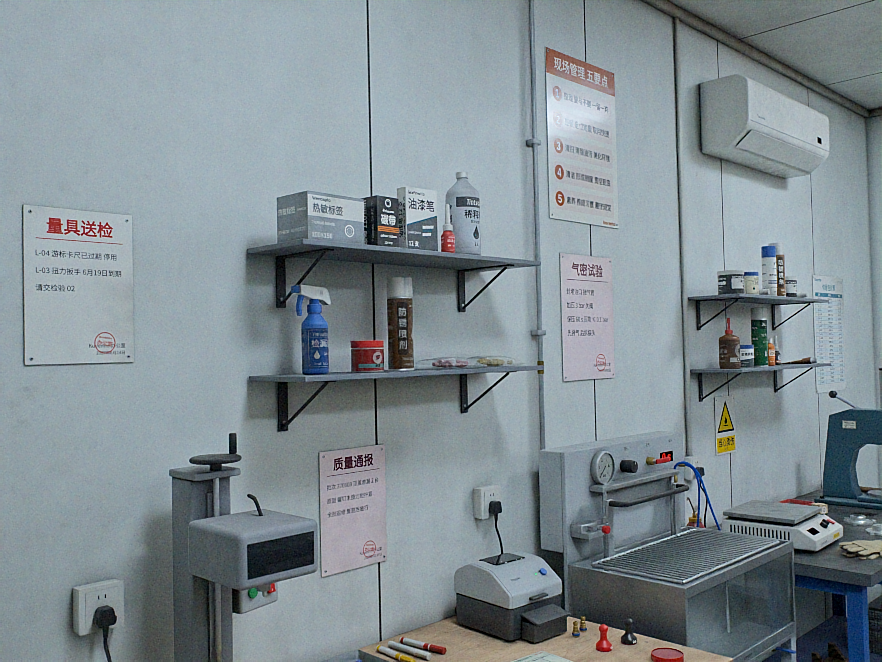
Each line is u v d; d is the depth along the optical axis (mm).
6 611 1520
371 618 2125
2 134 1543
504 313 2533
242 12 1916
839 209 4541
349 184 2122
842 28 3584
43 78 1598
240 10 1913
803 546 2927
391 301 2053
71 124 1633
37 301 1573
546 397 2665
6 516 1526
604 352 2896
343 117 2116
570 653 2022
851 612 2712
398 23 2262
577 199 2814
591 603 2406
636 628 2301
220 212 1858
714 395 3460
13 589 1530
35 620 1555
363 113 2164
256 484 1900
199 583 1626
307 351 1863
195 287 1809
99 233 1660
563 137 2770
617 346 2962
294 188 2002
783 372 3952
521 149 2618
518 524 2546
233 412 1864
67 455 1606
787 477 3944
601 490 2525
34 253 1572
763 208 3858
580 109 2844
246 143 1912
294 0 2021
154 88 1758
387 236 1928
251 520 1538
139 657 1693
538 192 2624
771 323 3877
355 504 2095
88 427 1636
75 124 1638
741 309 3663
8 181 1548
